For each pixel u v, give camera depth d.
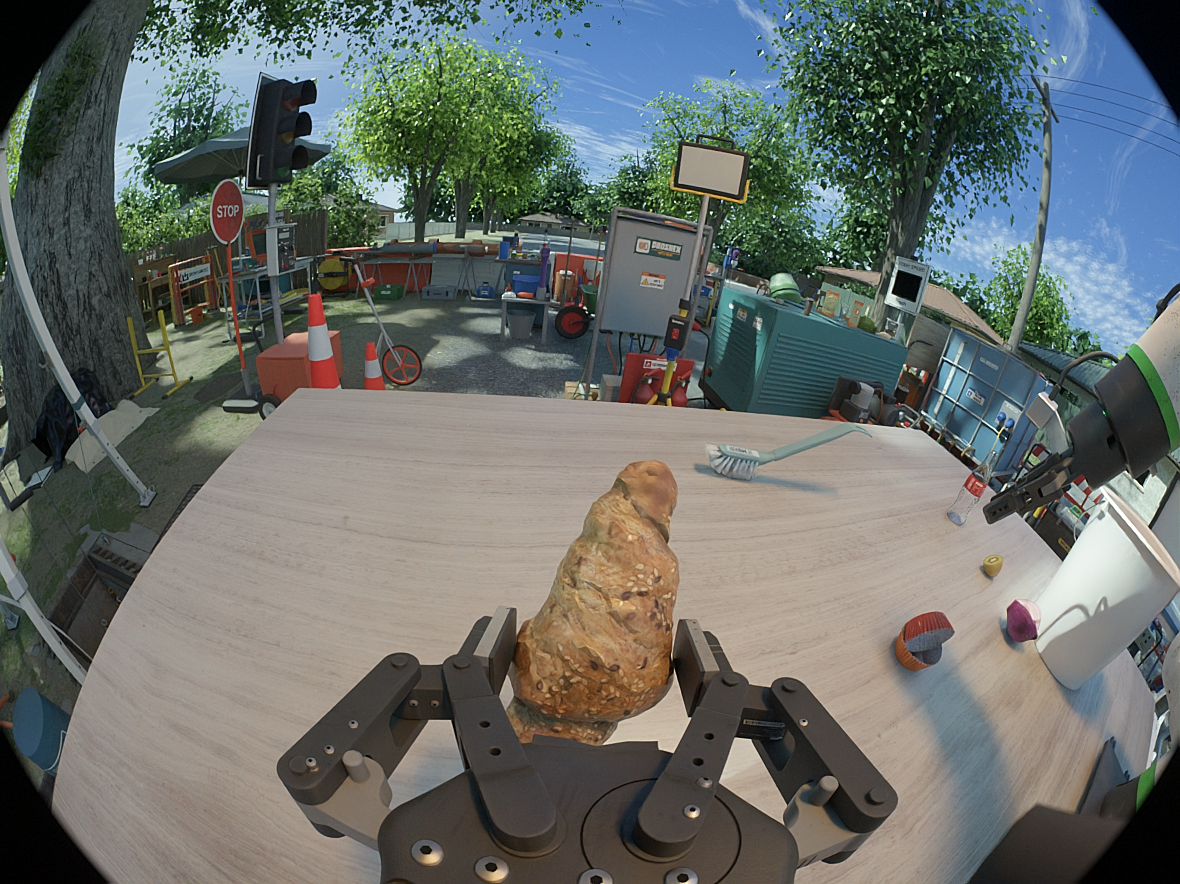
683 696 0.112
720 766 0.056
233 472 0.392
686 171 1.214
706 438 0.695
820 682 0.280
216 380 2.181
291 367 1.736
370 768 0.053
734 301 2.345
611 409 0.742
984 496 0.658
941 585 0.392
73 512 0.637
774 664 0.302
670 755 0.066
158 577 0.211
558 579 0.135
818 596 0.382
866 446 0.791
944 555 0.453
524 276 3.861
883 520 0.530
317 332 1.237
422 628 0.294
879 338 2.083
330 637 0.256
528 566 0.384
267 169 1.213
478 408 0.669
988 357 1.936
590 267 5.544
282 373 1.739
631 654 0.113
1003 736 0.154
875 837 0.123
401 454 0.514
